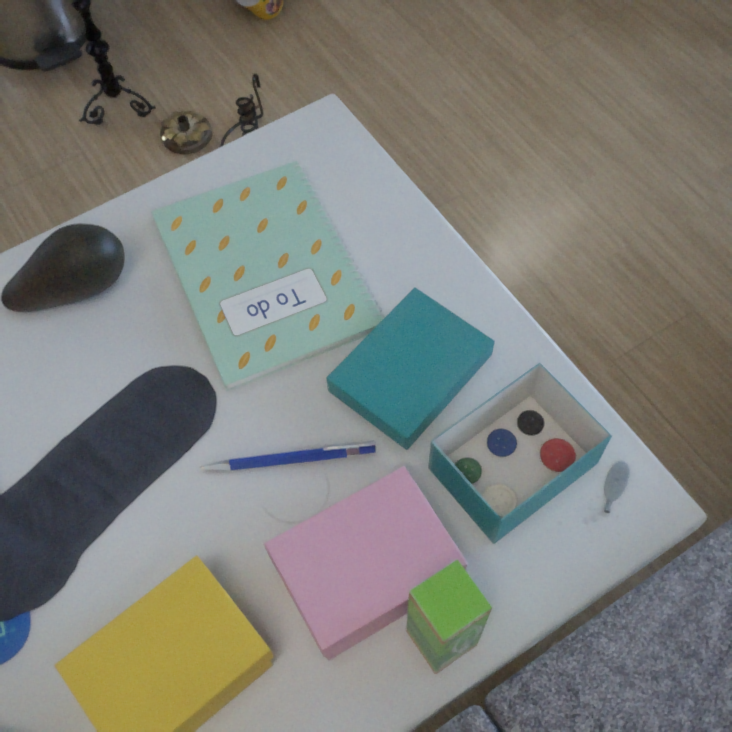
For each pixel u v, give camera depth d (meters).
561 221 1.761
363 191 0.856
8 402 0.754
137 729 0.577
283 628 0.660
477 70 1.963
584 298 1.674
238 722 0.629
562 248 1.729
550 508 0.701
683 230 1.745
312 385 0.757
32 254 0.761
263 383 0.758
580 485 0.710
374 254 0.821
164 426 0.738
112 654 0.599
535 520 0.696
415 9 2.060
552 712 0.572
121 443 0.731
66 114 1.920
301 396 0.752
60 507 0.706
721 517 1.465
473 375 0.757
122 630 0.607
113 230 0.839
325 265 0.802
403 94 1.932
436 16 2.047
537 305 1.668
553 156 1.841
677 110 1.896
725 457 1.516
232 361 0.757
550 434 0.729
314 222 0.826
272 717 0.630
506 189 1.802
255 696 0.637
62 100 1.940
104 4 2.086
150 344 0.779
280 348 0.762
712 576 0.613
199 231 0.823
